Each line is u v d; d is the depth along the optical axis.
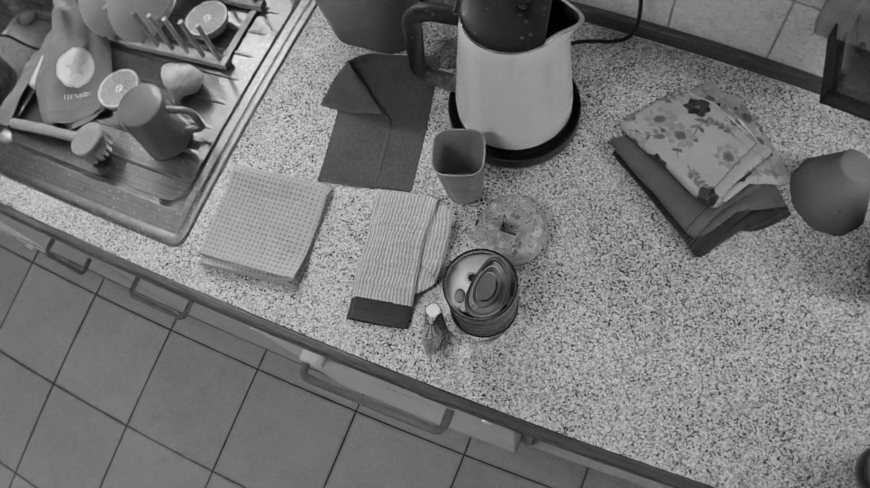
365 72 0.959
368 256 0.844
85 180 0.948
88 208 0.928
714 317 0.788
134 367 1.790
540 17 0.697
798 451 0.721
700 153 0.835
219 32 0.996
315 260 0.866
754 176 0.810
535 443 1.488
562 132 0.871
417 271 0.829
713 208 0.808
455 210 0.870
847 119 0.861
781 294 0.788
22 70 1.275
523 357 0.796
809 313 0.776
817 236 0.808
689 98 0.889
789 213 0.820
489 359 0.799
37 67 1.005
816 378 0.748
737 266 0.807
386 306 0.823
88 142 0.920
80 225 0.924
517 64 0.711
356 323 0.831
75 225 0.925
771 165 0.843
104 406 1.758
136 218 0.914
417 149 0.906
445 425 0.979
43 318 1.873
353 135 0.923
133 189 0.937
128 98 0.879
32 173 0.966
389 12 0.863
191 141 0.957
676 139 0.850
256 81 0.974
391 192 0.870
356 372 1.039
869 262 0.781
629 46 0.934
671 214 0.812
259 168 0.923
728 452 0.731
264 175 0.900
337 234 0.875
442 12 0.732
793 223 0.818
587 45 0.941
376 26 0.895
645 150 0.850
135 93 0.881
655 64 0.919
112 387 1.776
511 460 1.612
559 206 0.858
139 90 0.882
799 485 0.707
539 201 0.863
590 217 0.849
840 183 0.751
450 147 0.831
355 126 0.927
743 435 0.736
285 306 0.848
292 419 1.699
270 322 0.843
